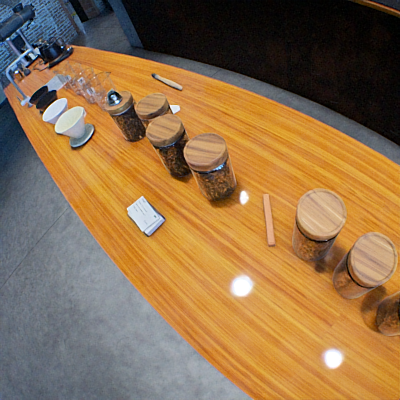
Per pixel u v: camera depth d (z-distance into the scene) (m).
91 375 1.252
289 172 0.591
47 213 2.024
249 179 0.610
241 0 1.521
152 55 2.912
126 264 0.583
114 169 0.747
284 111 0.690
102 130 0.864
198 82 0.856
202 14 1.905
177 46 2.554
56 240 1.847
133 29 2.870
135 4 2.337
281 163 0.609
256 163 0.627
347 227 0.487
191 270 0.537
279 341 0.417
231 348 0.434
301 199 0.399
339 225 0.360
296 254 0.494
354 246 0.336
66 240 1.820
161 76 0.941
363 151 0.561
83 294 1.557
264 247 0.520
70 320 1.479
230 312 0.472
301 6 1.245
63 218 1.939
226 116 0.735
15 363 1.371
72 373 1.276
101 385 1.207
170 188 0.657
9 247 1.969
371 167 0.534
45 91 1.019
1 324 1.578
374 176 0.521
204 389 1.098
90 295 1.542
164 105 0.615
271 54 1.793
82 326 1.440
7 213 2.213
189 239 0.574
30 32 3.694
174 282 0.533
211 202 0.607
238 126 0.703
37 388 1.240
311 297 0.442
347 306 0.410
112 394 1.166
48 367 1.321
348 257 0.344
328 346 0.383
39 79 1.418
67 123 0.844
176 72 0.928
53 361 1.341
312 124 0.643
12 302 1.662
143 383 1.178
